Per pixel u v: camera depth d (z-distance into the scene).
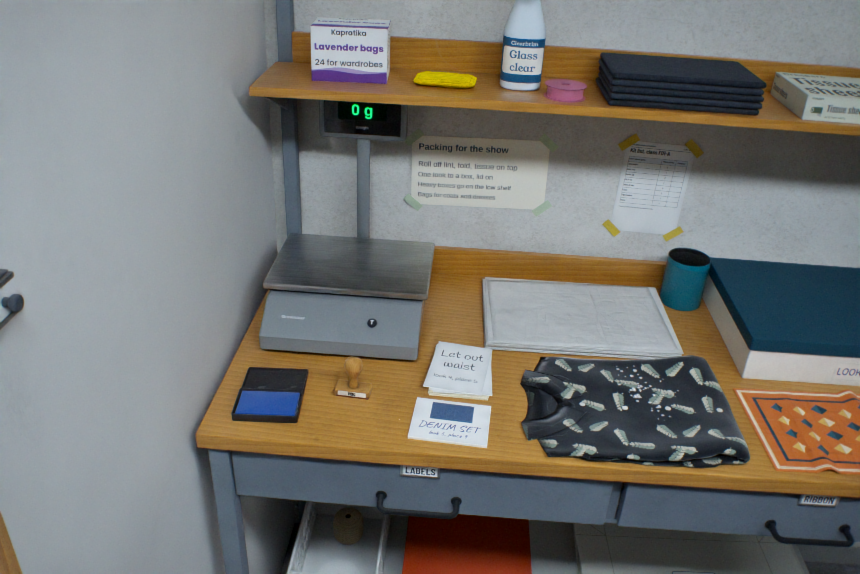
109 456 0.952
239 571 1.396
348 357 1.300
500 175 1.652
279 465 1.265
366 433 1.238
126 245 0.962
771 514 1.241
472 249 1.707
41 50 0.731
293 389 1.327
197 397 1.281
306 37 1.492
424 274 1.501
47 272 0.776
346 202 1.713
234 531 1.343
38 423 0.777
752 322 1.412
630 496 1.243
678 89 1.309
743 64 1.455
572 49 1.466
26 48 0.705
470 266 1.718
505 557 1.759
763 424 1.293
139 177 0.986
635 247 1.715
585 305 1.588
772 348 1.371
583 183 1.649
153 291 1.061
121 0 0.893
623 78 1.307
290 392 1.302
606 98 1.348
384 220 1.728
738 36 1.473
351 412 1.283
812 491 1.185
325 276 1.478
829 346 1.360
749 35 1.470
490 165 1.642
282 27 1.486
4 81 0.675
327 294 1.457
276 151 1.664
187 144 1.150
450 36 1.516
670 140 1.587
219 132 1.298
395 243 1.616
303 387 1.325
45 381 0.786
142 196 1.000
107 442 0.944
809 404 1.347
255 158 1.536
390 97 1.338
